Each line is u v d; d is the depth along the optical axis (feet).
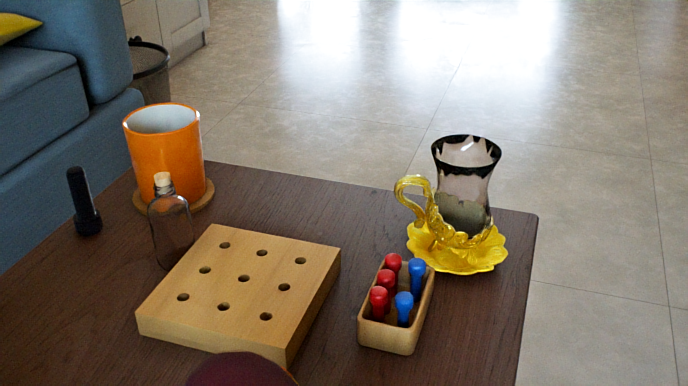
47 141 3.988
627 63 7.615
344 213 2.426
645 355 3.791
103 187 4.500
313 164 5.707
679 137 6.055
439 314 1.965
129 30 6.649
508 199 5.202
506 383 1.739
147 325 1.875
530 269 2.143
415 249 2.177
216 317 1.841
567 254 4.597
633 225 4.884
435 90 7.022
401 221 2.378
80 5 4.060
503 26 8.786
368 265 2.166
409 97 6.876
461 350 1.841
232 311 1.861
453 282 2.089
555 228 4.862
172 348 1.860
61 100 4.036
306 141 6.069
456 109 6.616
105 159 4.473
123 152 4.653
